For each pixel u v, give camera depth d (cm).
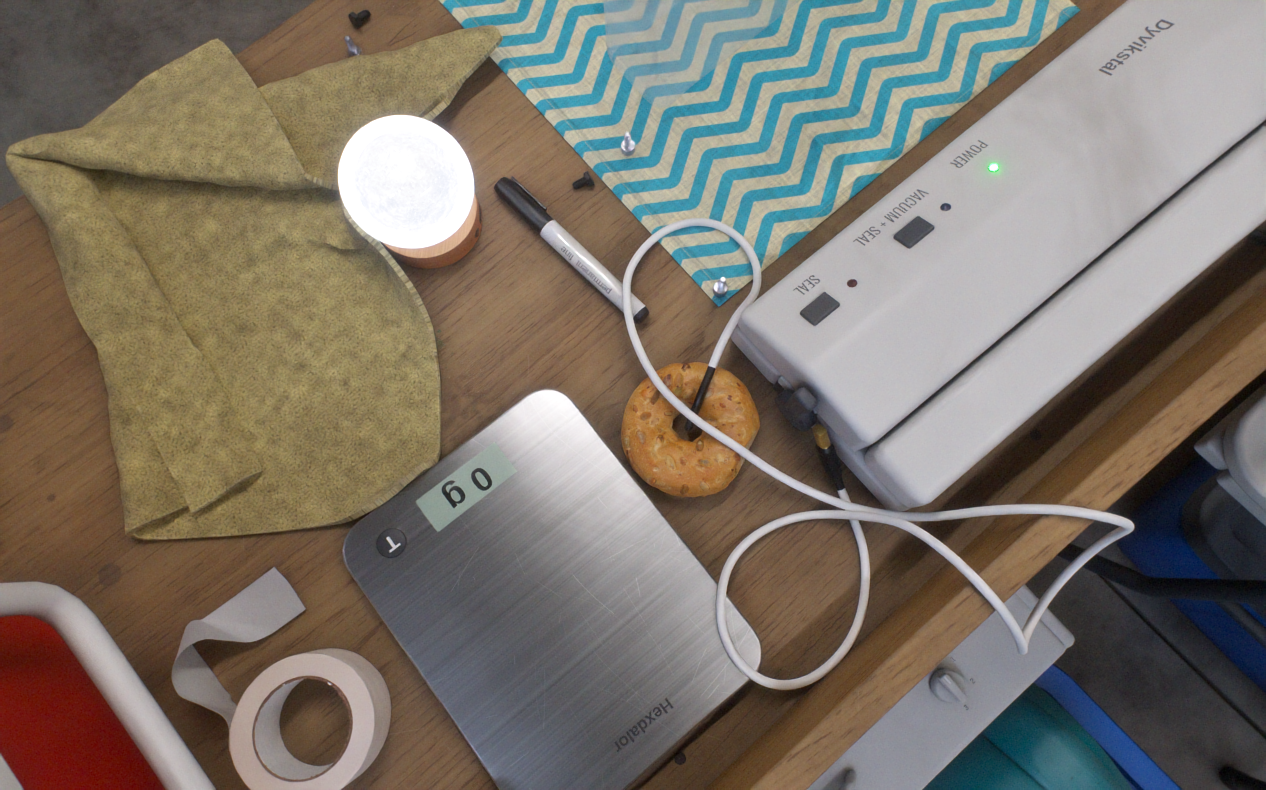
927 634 45.3
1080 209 49.5
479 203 58.6
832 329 48.3
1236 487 72.4
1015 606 88.3
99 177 58.6
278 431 54.6
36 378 56.0
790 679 51.5
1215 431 73.5
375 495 53.0
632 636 50.3
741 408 52.4
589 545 51.5
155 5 165.0
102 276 55.1
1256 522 110.4
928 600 48.8
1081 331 48.9
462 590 51.0
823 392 47.5
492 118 60.0
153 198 58.3
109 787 43.0
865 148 59.1
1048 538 46.4
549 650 50.2
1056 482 50.6
